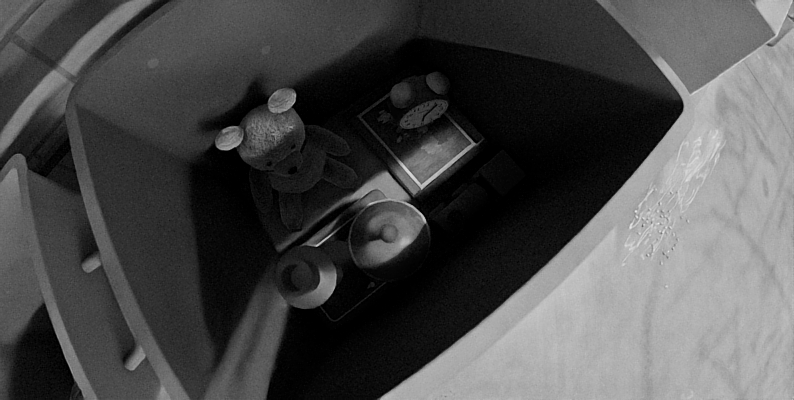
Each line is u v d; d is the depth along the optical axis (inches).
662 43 12.12
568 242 7.90
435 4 18.16
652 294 24.68
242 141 14.71
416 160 22.78
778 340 22.64
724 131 28.71
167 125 14.02
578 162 15.89
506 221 16.96
